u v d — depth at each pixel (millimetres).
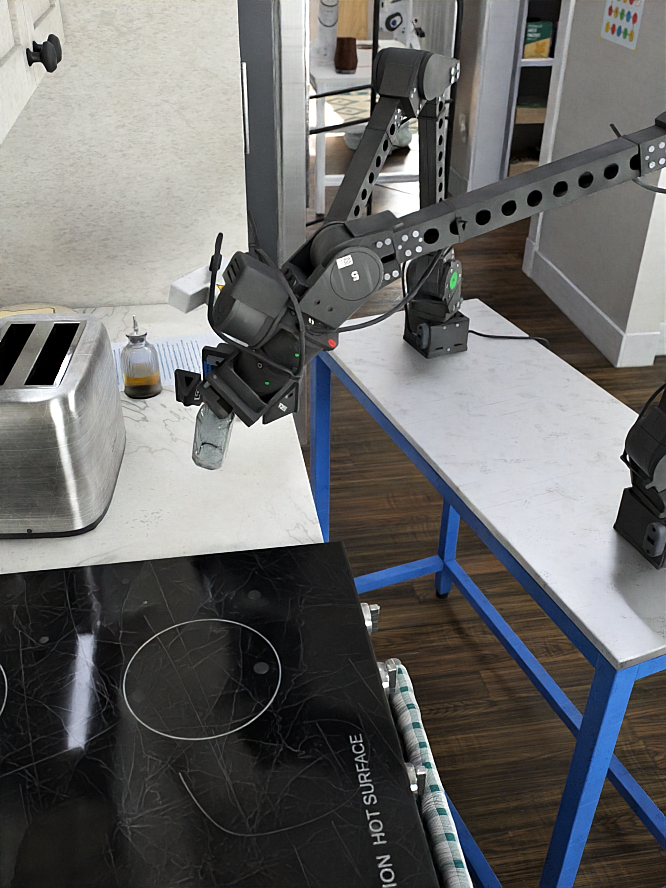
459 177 5161
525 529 1176
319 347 840
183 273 1614
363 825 720
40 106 1417
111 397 1113
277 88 2151
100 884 675
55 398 952
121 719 809
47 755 775
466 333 1608
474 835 1708
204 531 1058
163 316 1588
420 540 2483
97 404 1033
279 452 1209
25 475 982
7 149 1445
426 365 1580
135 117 1451
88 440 1001
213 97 1454
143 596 950
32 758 772
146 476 1156
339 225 830
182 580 973
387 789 749
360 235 792
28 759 771
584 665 2088
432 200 1431
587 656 1037
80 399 978
